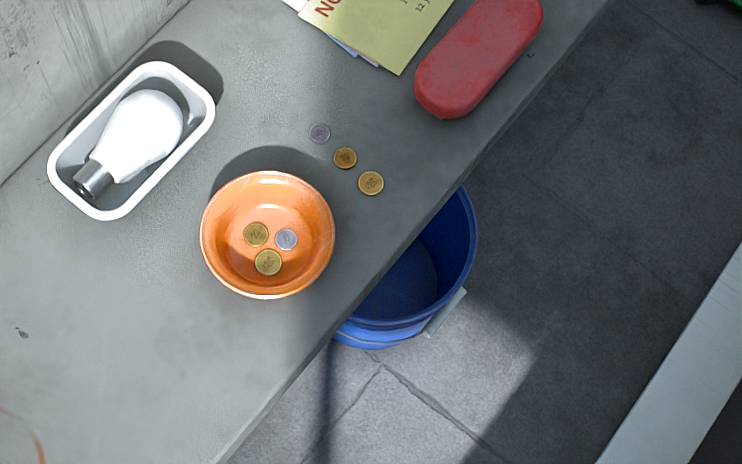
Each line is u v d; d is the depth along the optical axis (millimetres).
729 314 1496
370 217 902
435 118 939
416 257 1732
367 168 918
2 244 874
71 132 869
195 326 860
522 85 956
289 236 886
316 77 945
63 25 817
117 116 859
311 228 883
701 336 1482
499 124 941
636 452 1420
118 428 828
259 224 888
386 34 958
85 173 850
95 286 867
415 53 954
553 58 968
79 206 848
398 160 922
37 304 858
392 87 947
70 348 847
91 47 876
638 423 1434
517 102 950
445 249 1644
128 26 906
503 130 966
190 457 824
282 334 863
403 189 913
